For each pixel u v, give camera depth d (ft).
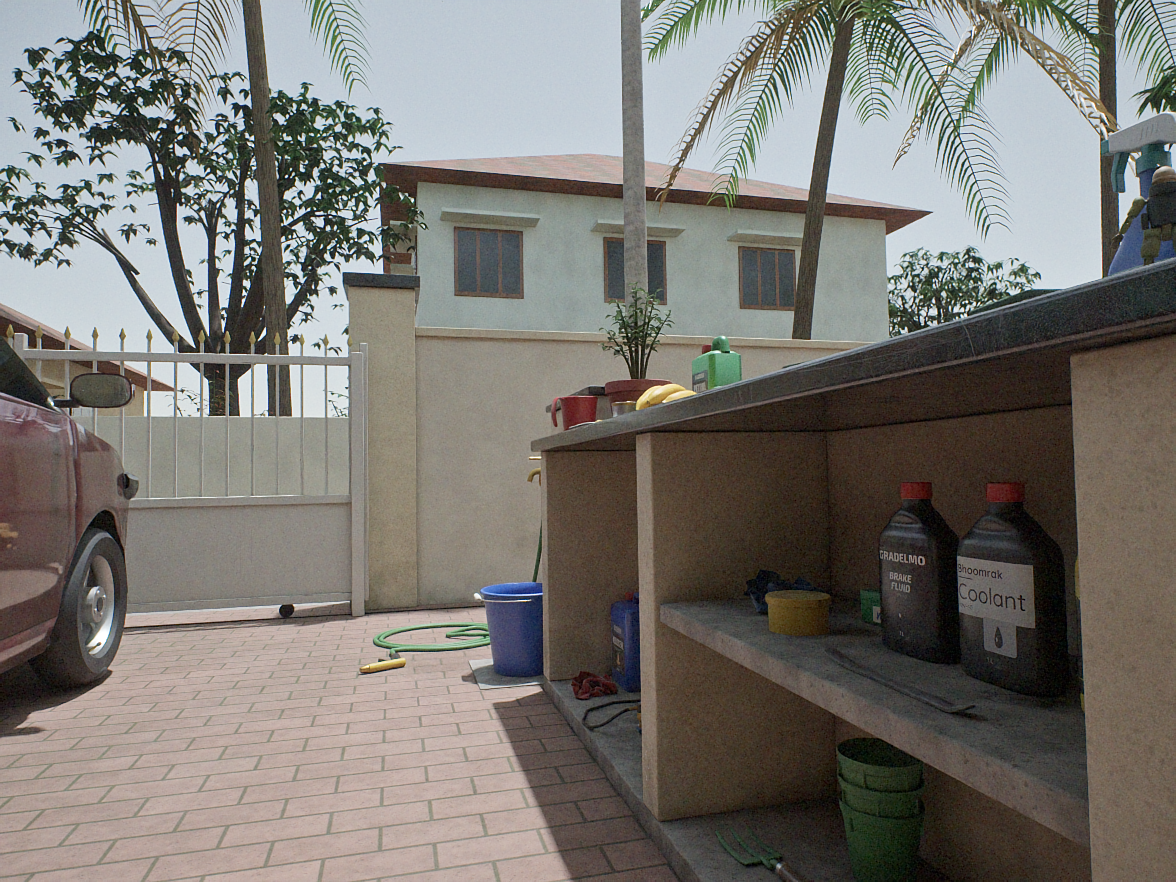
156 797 5.454
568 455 7.920
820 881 3.882
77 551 8.116
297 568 12.586
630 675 7.318
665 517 4.662
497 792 5.440
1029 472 3.401
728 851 4.187
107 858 4.576
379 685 8.326
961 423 3.805
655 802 4.606
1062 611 2.596
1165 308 1.450
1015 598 2.631
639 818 4.911
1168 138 2.678
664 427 4.329
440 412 13.860
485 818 5.027
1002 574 2.682
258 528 12.456
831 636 3.608
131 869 4.440
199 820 5.070
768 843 4.290
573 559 7.887
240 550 12.372
